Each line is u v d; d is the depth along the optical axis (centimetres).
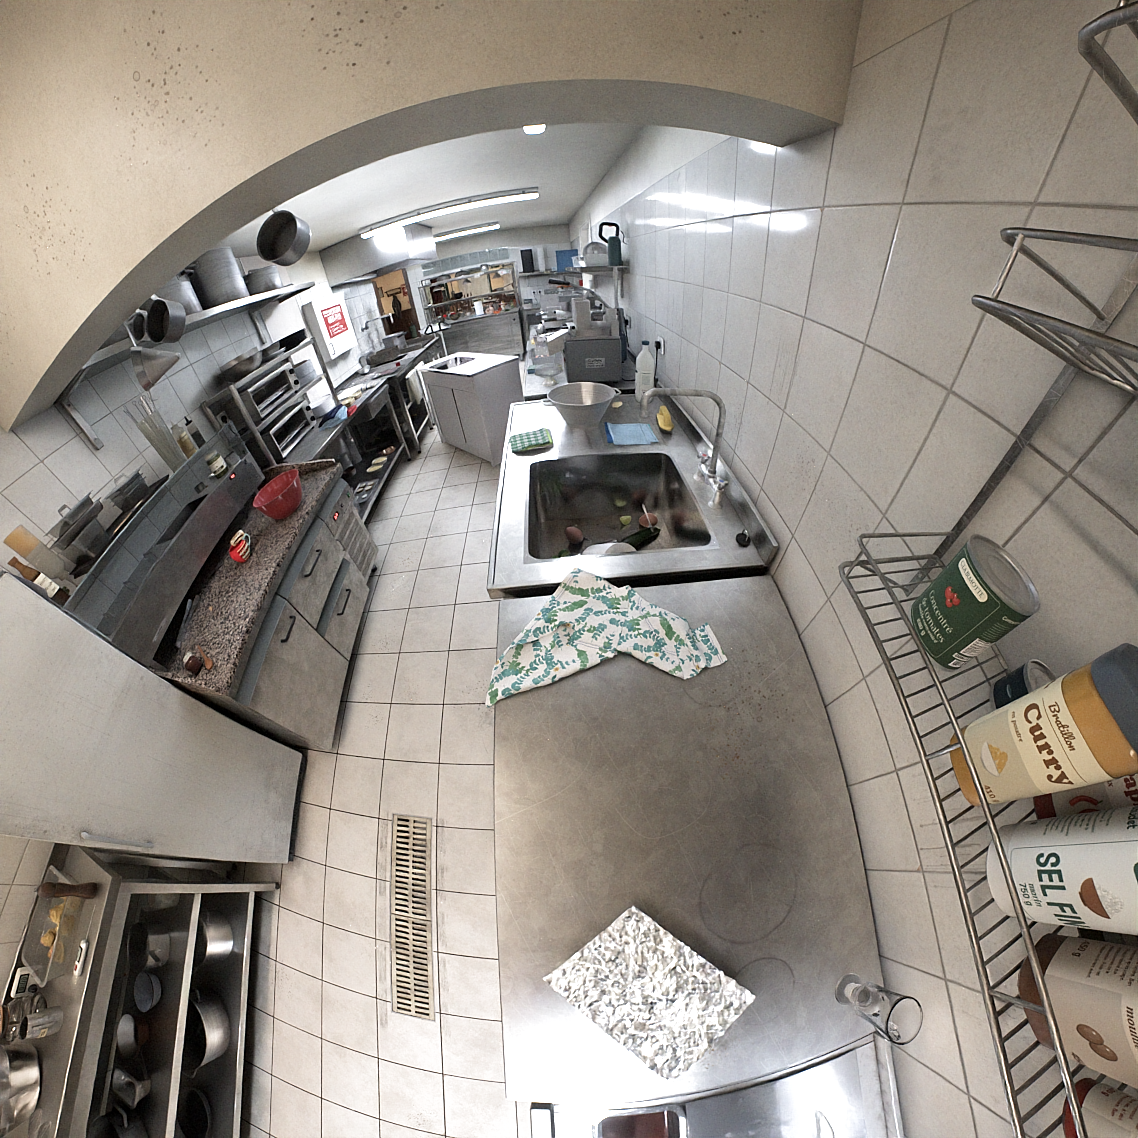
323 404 205.8
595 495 139.0
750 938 35.9
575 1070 23.6
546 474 130.1
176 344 87.7
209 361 112.7
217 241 32.3
